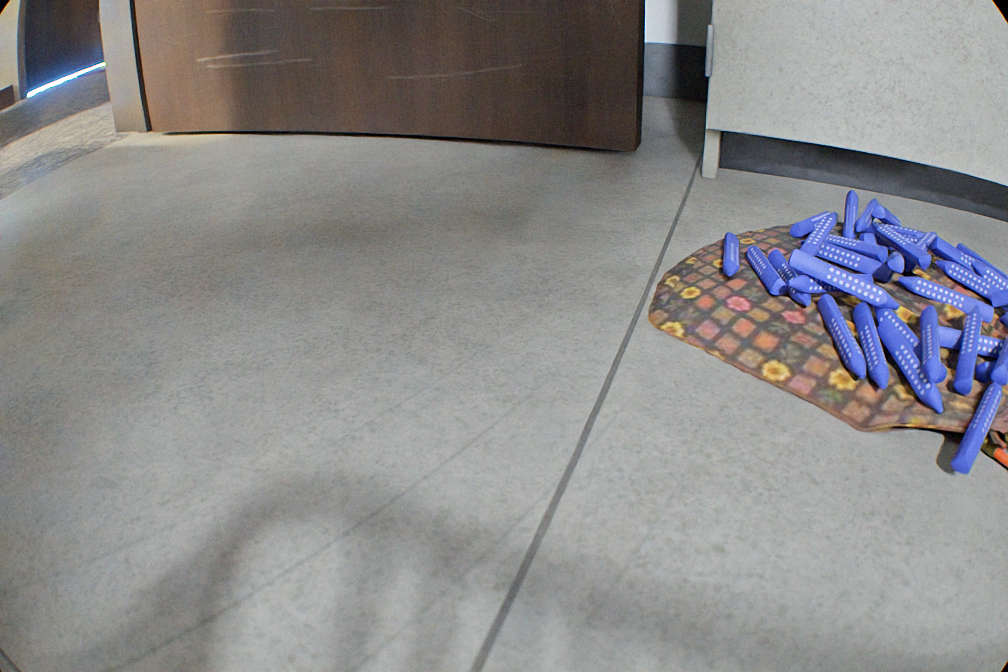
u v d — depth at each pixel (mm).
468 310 526
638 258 600
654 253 608
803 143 775
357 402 427
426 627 283
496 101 890
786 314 478
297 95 995
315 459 381
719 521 330
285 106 1013
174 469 372
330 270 597
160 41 1032
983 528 302
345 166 875
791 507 335
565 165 843
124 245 682
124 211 784
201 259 633
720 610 283
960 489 331
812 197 742
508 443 390
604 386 435
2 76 2236
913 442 370
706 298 507
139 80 1140
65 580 293
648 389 431
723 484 353
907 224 677
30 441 390
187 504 348
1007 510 309
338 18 904
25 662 239
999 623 243
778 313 478
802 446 376
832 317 443
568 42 813
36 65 2502
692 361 456
